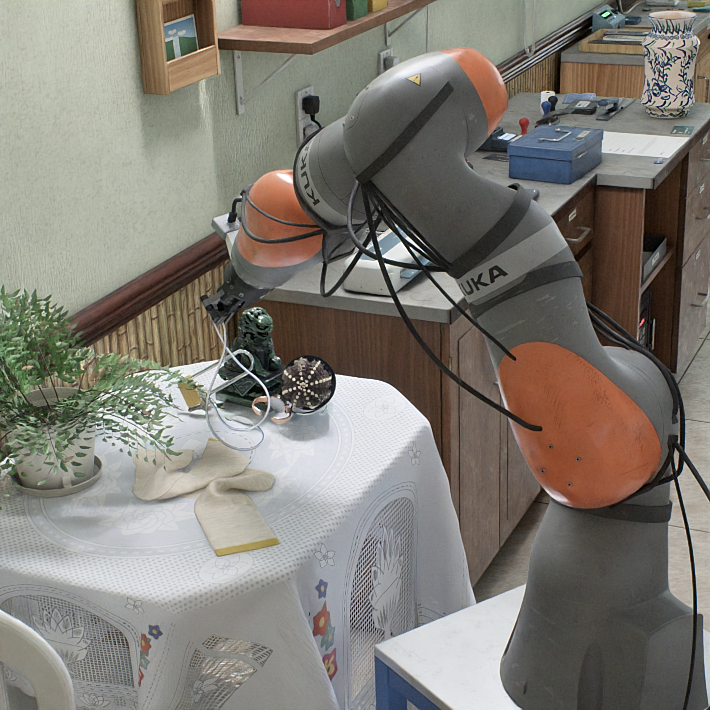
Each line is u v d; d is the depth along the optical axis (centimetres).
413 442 231.6
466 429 291.6
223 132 285.1
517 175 352.3
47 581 195.6
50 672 169.6
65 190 239.9
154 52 253.3
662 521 178.8
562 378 165.3
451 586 245.0
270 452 228.4
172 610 189.9
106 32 244.9
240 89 288.1
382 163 165.7
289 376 231.5
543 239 169.2
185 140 272.5
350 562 214.0
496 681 189.0
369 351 284.4
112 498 215.9
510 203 169.1
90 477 220.7
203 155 279.2
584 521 179.2
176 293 275.8
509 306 168.9
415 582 246.0
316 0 274.7
